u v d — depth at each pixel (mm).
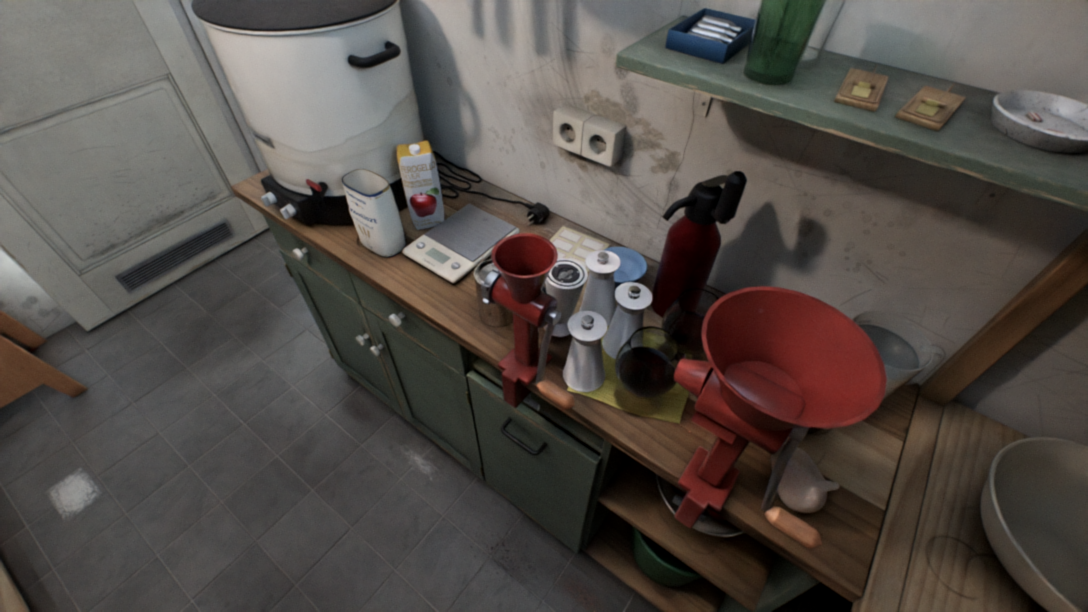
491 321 945
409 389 1480
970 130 531
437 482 1641
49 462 1659
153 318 2092
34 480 1617
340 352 1723
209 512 1562
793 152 787
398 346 1305
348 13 880
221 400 1834
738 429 587
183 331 2048
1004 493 717
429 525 1548
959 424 833
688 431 813
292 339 2033
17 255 1735
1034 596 601
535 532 1541
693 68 626
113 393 1843
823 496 666
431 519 1561
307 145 999
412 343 1209
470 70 1102
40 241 1771
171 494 1596
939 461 787
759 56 657
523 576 1456
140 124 1869
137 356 1958
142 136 1891
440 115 1255
